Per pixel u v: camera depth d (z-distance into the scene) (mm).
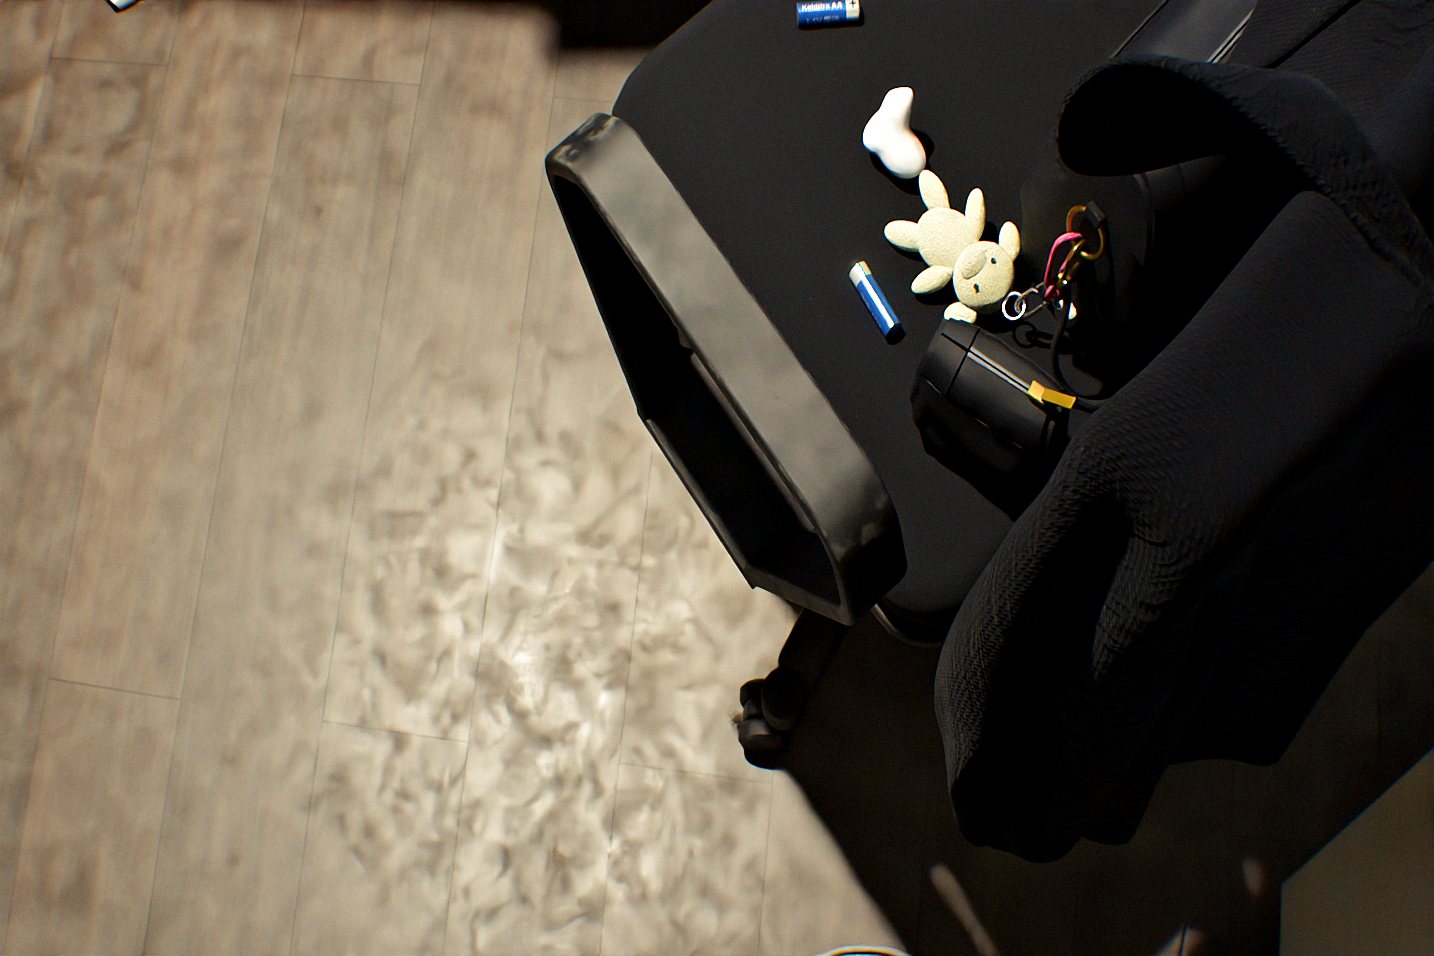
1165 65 868
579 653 1808
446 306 1918
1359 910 1381
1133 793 1148
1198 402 822
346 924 1737
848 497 1127
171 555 1848
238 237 1949
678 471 1427
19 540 1857
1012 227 1364
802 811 1758
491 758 1780
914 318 1381
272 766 1783
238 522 1856
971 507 1338
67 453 1883
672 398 1443
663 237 1188
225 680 1809
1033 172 1304
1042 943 1715
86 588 1840
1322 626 1097
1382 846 1337
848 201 1410
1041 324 1377
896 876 1738
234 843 1762
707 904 1735
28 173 1981
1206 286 1312
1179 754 1314
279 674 1809
